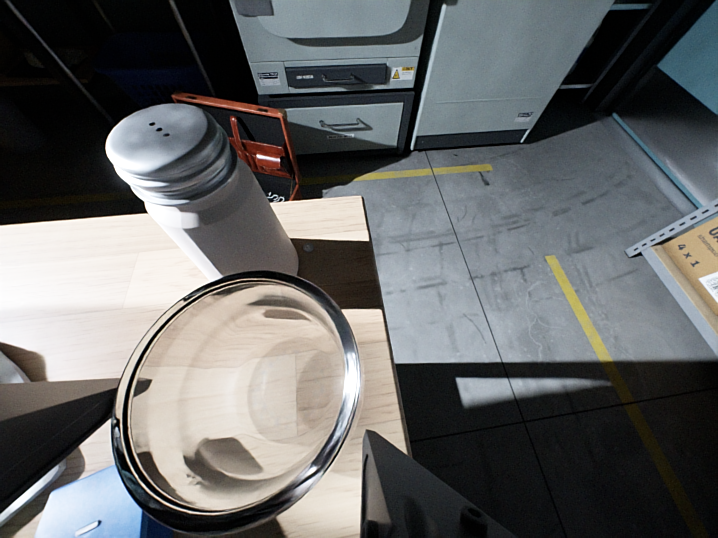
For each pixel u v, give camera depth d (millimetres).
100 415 84
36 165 1379
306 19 884
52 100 1637
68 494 117
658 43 1429
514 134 1488
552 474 836
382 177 1420
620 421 912
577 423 905
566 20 1025
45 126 1523
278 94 1160
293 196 1204
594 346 1031
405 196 1363
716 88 1270
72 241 193
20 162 1385
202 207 103
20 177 1337
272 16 865
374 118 1278
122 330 165
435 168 1466
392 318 1057
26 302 171
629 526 783
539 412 917
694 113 1354
